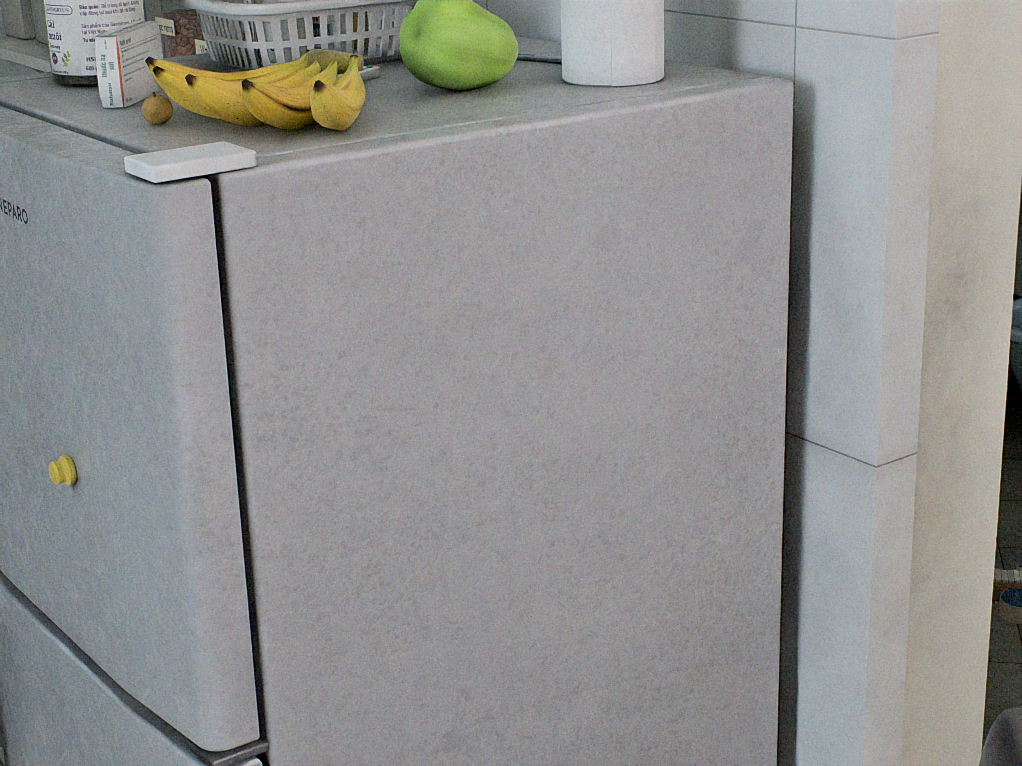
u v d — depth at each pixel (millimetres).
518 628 1516
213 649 1336
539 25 1901
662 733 1661
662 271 1508
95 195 1282
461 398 1414
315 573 1372
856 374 1614
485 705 1516
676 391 1555
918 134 1536
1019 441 4926
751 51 1635
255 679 1384
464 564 1461
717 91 1499
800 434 1695
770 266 1585
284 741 1396
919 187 1555
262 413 1305
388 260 1337
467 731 1511
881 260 1556
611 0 1509
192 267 1240
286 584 1358
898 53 1494
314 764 1421
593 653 1578
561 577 1530
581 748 1601
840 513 1673
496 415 1440
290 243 1282
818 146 1590
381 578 1412
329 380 1333
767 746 1759
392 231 1333
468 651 1488
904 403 1620
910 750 1780
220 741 1362
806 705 1778
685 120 1479
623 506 1553
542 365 1455
